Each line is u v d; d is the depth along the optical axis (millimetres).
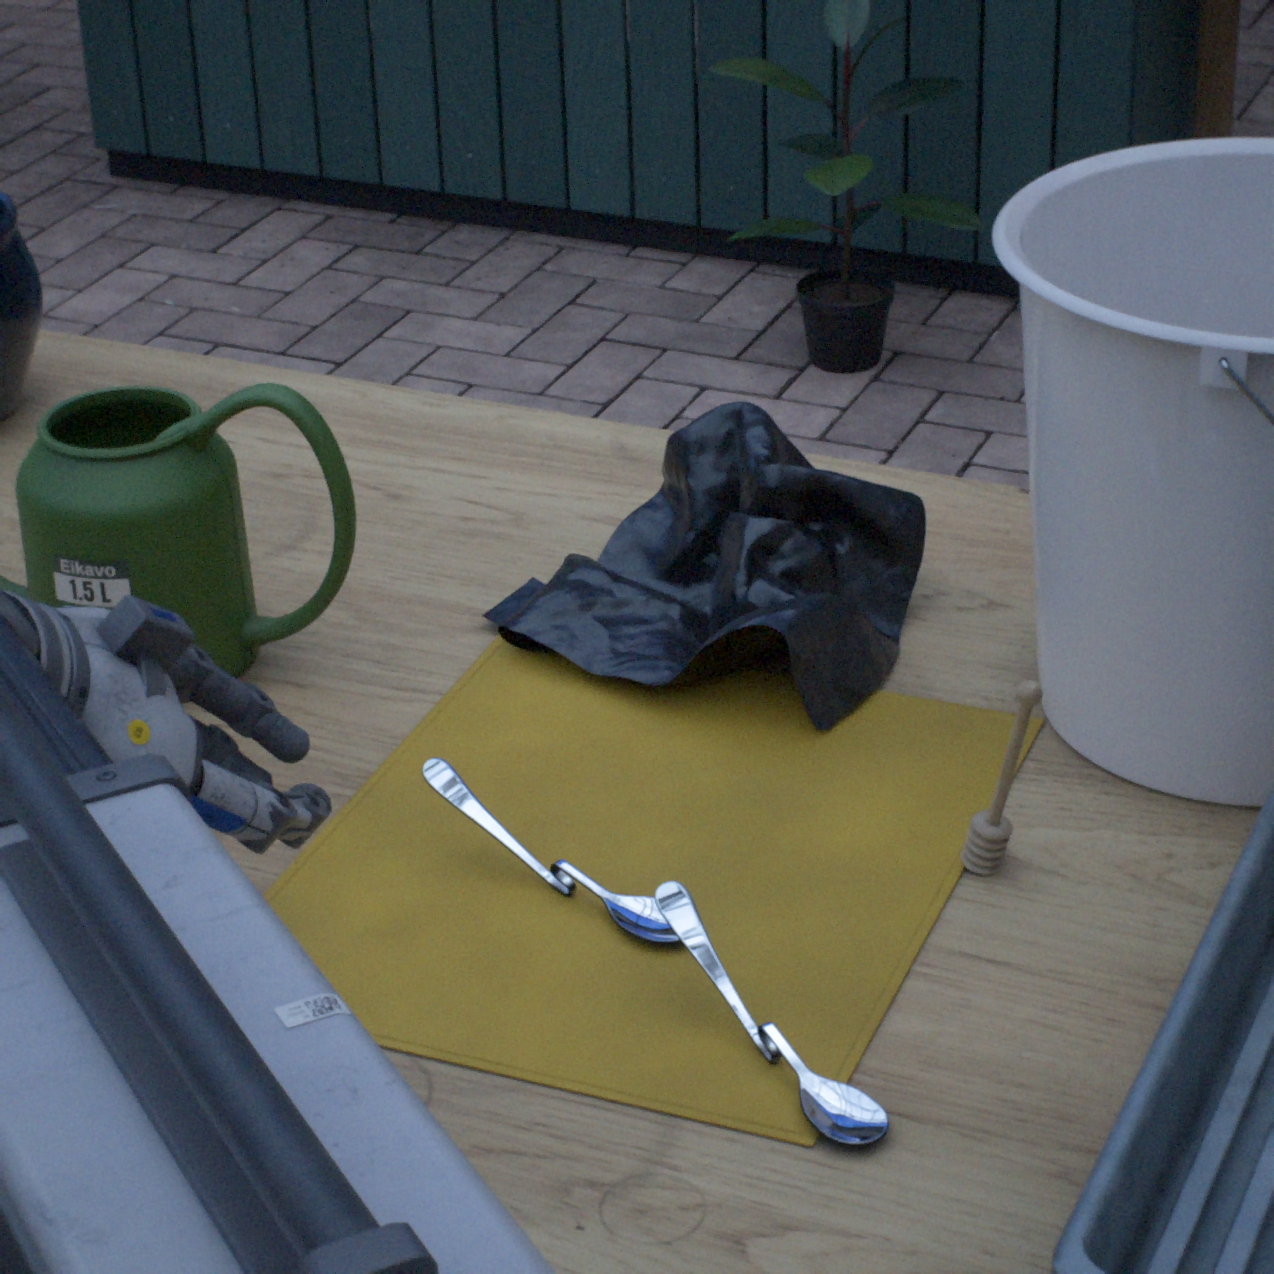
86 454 1472
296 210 4647
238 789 1057
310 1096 585
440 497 1740
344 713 1516
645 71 4258
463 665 1557
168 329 4214
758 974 1295
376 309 4256
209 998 568
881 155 4160
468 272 4375
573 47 4290
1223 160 1483
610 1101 1220
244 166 4648
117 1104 587
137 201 4702
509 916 1342
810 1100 1205
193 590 1506
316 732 1499
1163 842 1382
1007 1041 1248
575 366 4046
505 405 1857
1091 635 1404
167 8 4567
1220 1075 1206
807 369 4011
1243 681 1364
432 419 1841
